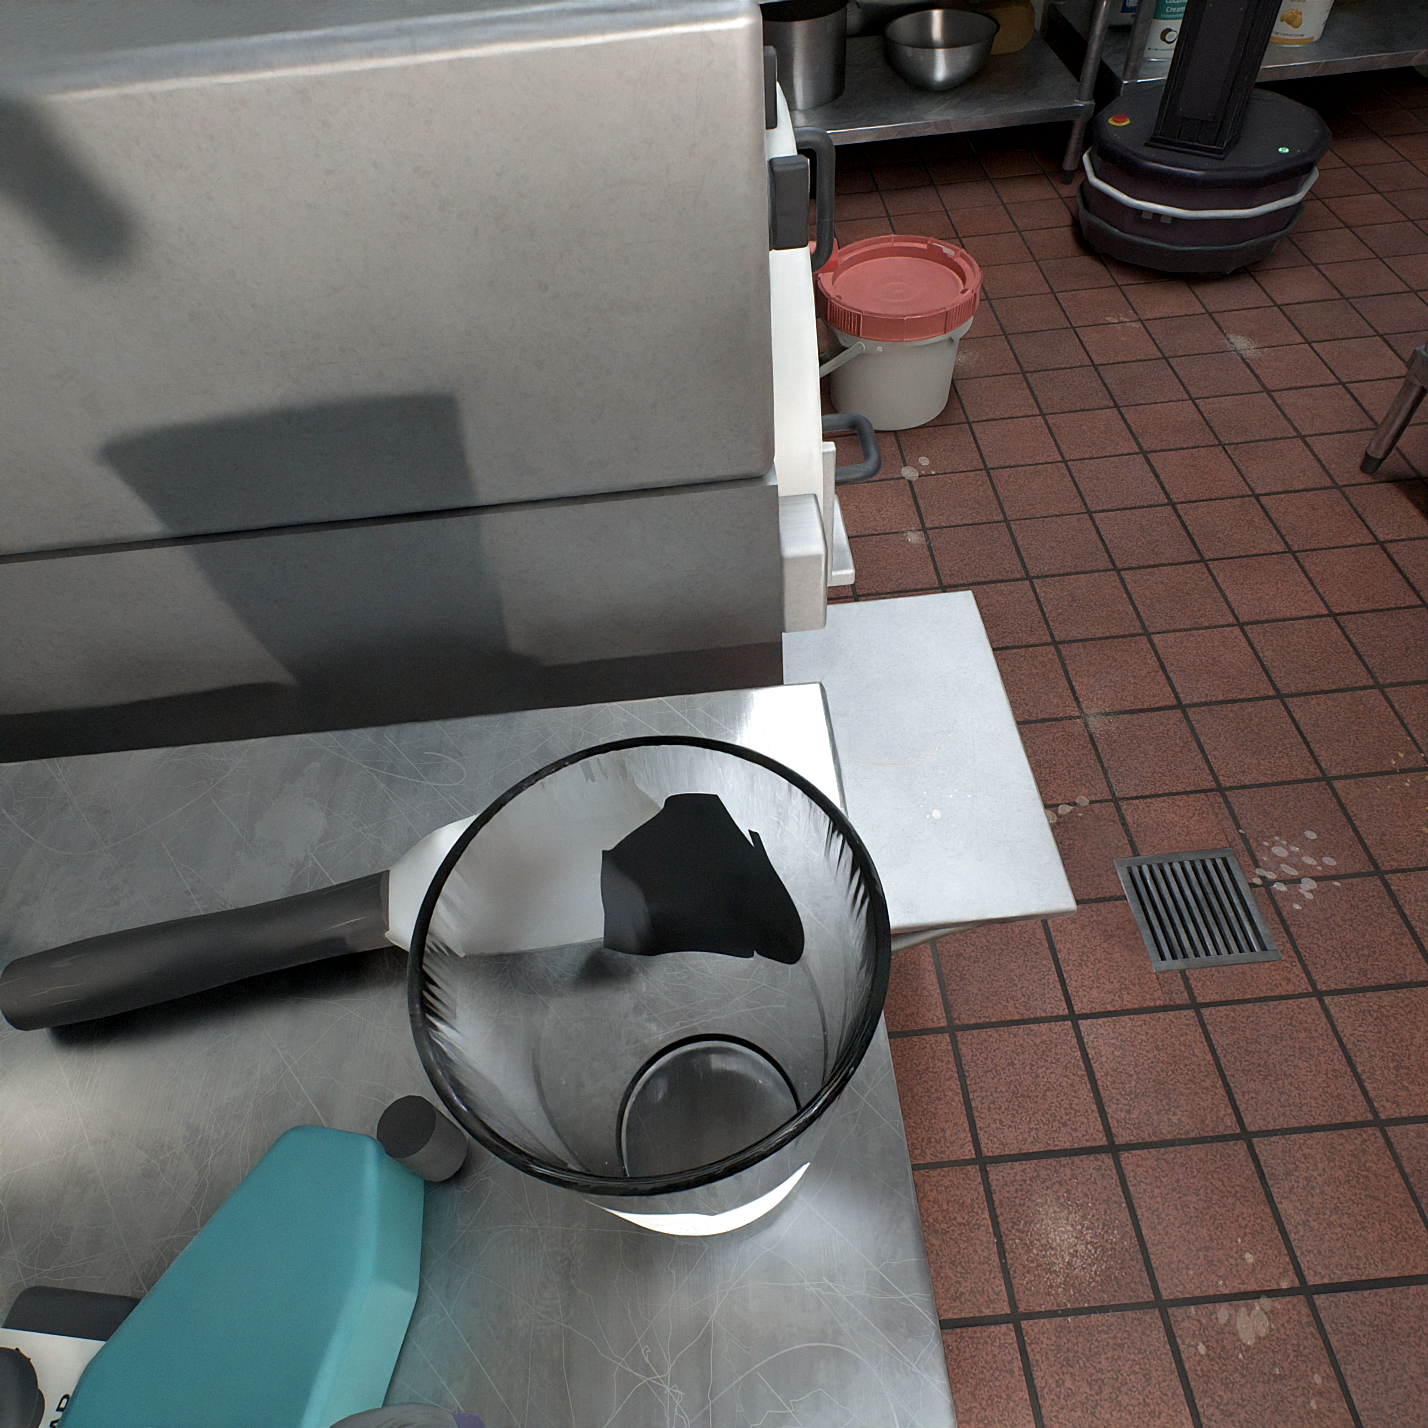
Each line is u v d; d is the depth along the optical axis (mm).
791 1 2414
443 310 289
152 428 314
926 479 1858
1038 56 2622
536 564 373
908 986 1235
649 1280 265
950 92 2513
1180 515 1747
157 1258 277
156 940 311
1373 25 2483
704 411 324
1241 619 1579
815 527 467
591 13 234
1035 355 2091
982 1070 1163
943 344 1824
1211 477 1802
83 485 329
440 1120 265
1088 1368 974
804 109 2509
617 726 387
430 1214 279
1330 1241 1027
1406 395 1644
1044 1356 983
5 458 319
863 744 931
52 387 300
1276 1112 1110
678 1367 252
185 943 310
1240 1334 982
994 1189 1082
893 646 1007
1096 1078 1148
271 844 363
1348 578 1618
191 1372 223
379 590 378
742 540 371
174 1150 296
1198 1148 1092
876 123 2425
